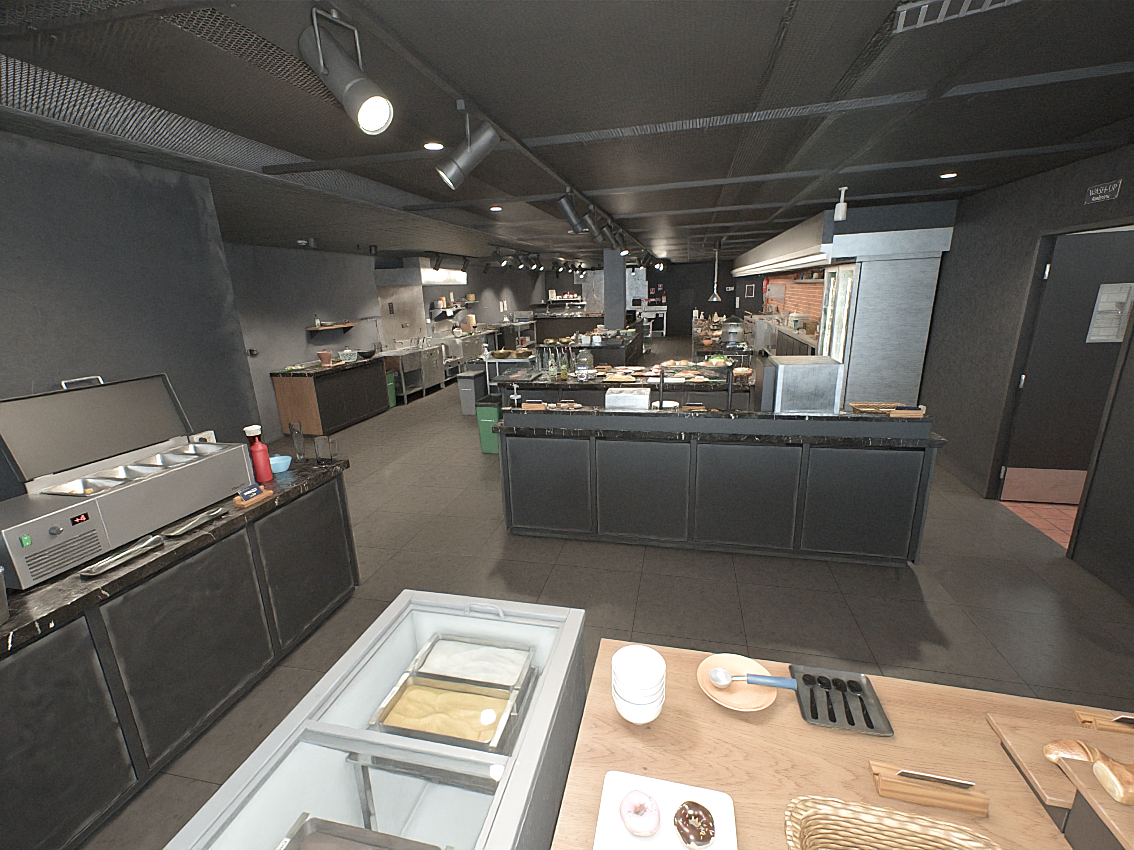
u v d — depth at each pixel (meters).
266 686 2.513
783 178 3.427
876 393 5.590
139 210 2.514
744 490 3.366
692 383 4.934
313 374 6.555
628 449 3.478
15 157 2.072
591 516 3.693
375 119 1.156
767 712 1.152
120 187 2.433
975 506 4.144
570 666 1.378
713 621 2.850
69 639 1.728
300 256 7.163
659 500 3.527
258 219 4.374
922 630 2.732
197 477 2.342
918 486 3.114
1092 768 0.842
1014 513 4.006
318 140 2.389
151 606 1.979
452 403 8.687
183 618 2.105
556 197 3.841
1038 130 2.565
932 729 1.101
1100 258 3.647
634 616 2.916
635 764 1.039
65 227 2.230
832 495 3.241
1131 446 2.948
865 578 3.210
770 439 3.204
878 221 5.070
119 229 2.431
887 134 2.517
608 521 3.664
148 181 2.553
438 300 11.109
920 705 1.161
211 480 2.410
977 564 3.329
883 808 0.852
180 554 2.047
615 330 8.840
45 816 1.692
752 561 3.443
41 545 1.800
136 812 1.939
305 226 4.885
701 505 3.464
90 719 1.799
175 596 2.069
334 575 2.993
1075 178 3.444
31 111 1.832
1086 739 0.994
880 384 5.557
